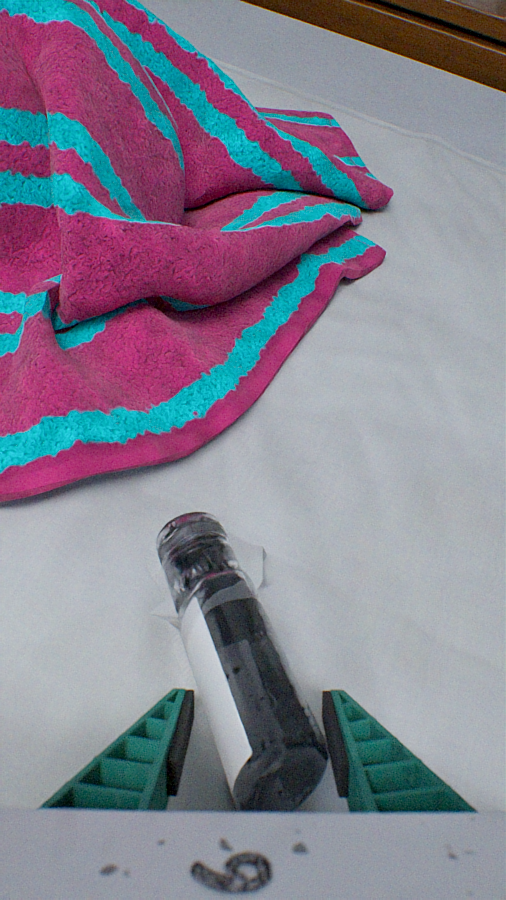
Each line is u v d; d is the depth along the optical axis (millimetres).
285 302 263
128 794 101
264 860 54
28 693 152
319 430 227
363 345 261
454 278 303
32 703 150
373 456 223
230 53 440
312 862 54
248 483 207
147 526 189
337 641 178
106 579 175
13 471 179
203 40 447
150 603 170
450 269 308
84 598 171
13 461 181
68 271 202
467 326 281
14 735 145
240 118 263
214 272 223
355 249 297
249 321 250
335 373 247
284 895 50
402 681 174
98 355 215
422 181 360
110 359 215
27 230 218
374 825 60
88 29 210
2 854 55
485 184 373
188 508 196
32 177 211
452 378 257
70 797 102
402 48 596
